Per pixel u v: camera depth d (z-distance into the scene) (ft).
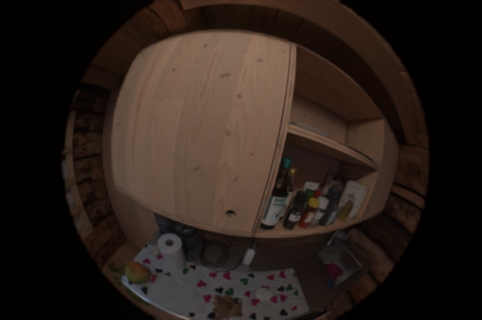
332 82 0.879
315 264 1.455
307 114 1.623
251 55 0.601
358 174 1.316
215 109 0.671
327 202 0.920
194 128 0.684
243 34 0.545
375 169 0.948
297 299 0.632
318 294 0.594
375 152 0.975
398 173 0.876
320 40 0.602
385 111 0.915
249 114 0.688
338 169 1.838
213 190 0.764
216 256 1.631
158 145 0.685
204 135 0.696
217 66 0.609
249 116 0.690
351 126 1.571
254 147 0.726
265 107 0.684
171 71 0.581
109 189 1.623
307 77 1.016
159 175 0.725
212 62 0.598
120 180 0.708
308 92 1.358
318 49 0.781
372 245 0.975
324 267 1.286
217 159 0.728
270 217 0.877
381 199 1.034
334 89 0.988
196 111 0.664
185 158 0.715
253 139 0.717
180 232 1.331
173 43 0.503
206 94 0.647
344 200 1.364
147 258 0.880
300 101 1.580
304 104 1.590
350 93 0.865
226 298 0.707
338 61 0.794
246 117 0.690
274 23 0.585
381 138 0.838
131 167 0.696
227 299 0.685
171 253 0.902
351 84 0.705
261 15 0.482
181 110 0.655
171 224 1.474
